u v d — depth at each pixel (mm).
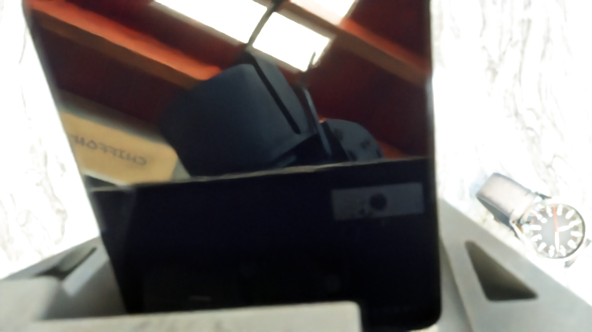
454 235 116
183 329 74
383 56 89
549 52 333
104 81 90
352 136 95
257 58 89
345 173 98
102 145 95
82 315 92
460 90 334
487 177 337
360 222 103
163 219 102
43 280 84
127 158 96
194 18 86
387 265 107
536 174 337
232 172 98
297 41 88
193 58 89
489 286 116
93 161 96
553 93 335
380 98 92
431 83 91
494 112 335
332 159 97
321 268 107
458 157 336
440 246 106
